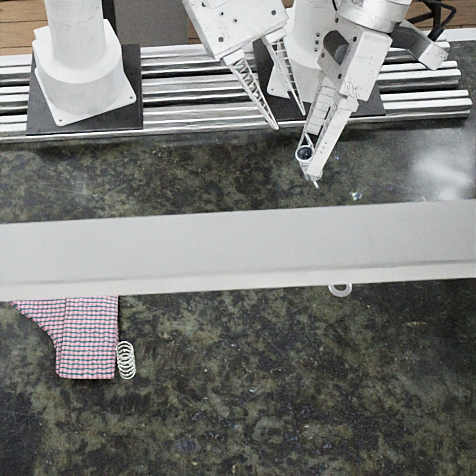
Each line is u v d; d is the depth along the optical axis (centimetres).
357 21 97.5
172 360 109.6
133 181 129.4
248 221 44.7
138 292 43.7
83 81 129.1
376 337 110.0
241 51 104.2
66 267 43.5
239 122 134.5
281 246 43.6
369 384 105.9
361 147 131.1
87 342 110.4
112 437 103.4
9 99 138.5
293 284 43.5
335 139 100.6
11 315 115.4
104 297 114.9
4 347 112.3
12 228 45.4
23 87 140.1
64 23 124.0
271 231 44.2
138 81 138.6
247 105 134.4
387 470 98.9
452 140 130.9
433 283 114.7
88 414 105.5
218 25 103.4
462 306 112.2
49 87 133.1
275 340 110.6
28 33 280.2
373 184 126.3
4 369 110.2
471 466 98.6
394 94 134.1
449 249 42.9
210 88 137.4
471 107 135.2
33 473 101.1
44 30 137.4
